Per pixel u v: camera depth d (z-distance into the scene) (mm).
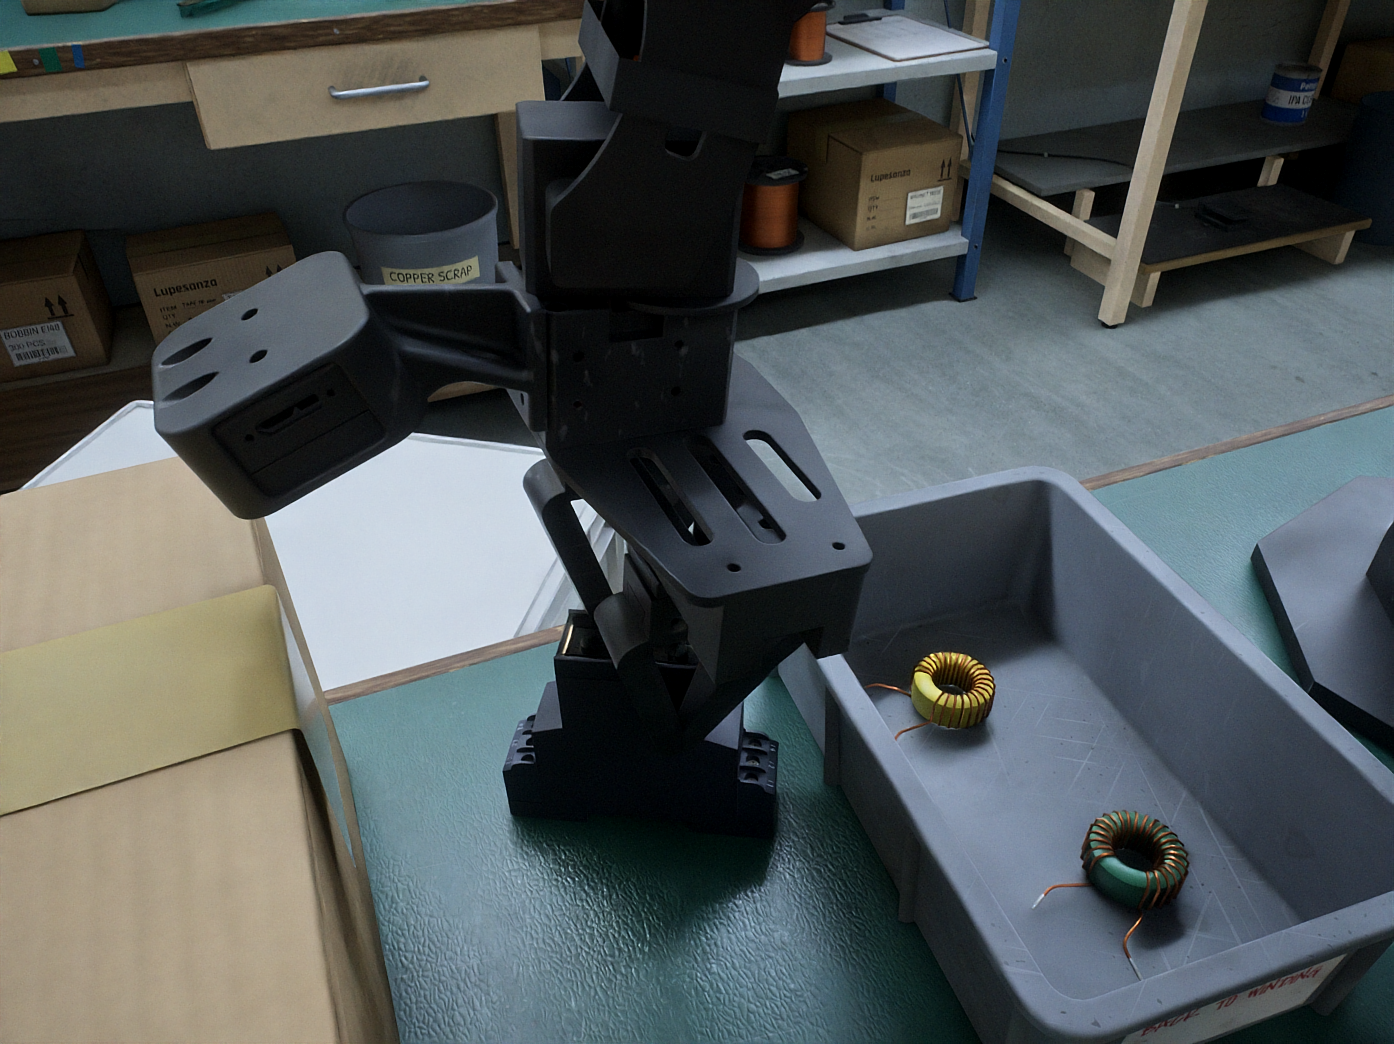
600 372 237
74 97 1319
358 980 217
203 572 250
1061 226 2307
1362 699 385
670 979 316
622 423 248
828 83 1950
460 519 1044
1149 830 335
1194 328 2253
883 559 408
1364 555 450
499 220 2330
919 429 1951
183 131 1997
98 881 183
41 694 217
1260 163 3054
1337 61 2994
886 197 2198
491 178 2270
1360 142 2508
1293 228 2398
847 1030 303
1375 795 293
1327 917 261
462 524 1037
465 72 1446
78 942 174
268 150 2072
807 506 234
